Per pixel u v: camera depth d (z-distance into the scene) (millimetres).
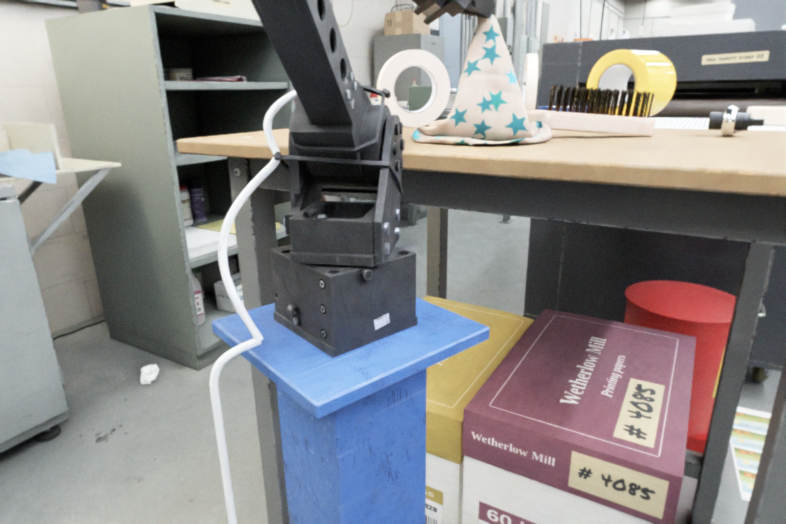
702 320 1340
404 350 408
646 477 678
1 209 1322
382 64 3869
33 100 2051
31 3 1996
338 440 412
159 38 2184
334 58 332
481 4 585
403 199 630
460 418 840
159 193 1745
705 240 1659
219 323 461
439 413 853
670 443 716
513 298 2560
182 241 1756
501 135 611
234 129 2312
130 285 1995
